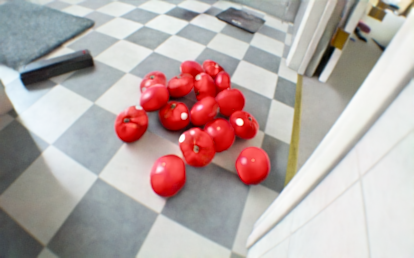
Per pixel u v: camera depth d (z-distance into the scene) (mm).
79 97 719
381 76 180
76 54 797
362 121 190
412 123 131
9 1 1134
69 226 449
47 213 455
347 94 1035
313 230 225
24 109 642
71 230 444
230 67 990
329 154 242
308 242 224
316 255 196
